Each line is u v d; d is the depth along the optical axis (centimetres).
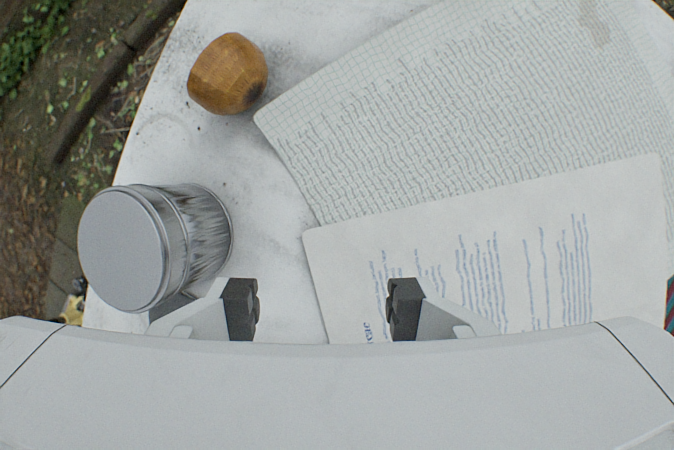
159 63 23.7
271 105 20.7
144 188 17.6
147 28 96.4
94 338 6.6
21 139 121.7
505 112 19.1
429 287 10.8
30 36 106.0
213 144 23.7
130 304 17.2
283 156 22.5
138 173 25.3
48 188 120.6
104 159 111.0
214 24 22.5
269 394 5.6
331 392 5.6
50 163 111.5
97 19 105.3
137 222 16.3
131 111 106.5
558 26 17.5
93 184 113.7
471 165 20.0
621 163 17.6
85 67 108.6
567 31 17.4
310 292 23.6
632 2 15.7
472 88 19.5
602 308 19.0
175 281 17.6
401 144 21.0
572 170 18.5
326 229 22.4
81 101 102.7
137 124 24.8
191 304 9.8
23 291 133.7
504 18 18.4
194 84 18.1
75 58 109.7
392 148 21.1
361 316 23.0
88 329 7.0
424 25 19.1
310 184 22.6
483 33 19.0
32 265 128.7
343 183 22.1
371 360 6.4
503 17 18.4
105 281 17.4
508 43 18.6
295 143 22.2
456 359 6.3
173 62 23.5
